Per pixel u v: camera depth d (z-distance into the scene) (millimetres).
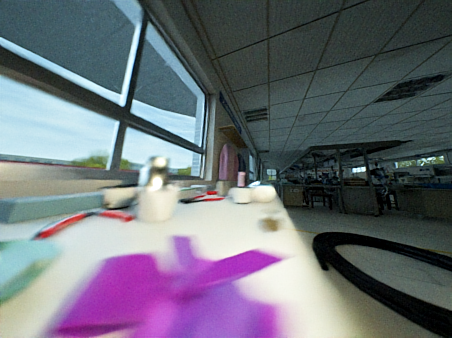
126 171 686
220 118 1739
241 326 55
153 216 232
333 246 1046
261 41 1268
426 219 2123
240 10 1039
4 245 126
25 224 213
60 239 164
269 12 1048
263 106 2384
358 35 1200
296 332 68
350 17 1072
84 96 514
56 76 453
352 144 2541
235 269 115
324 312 79
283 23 1122
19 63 381
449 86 1806
